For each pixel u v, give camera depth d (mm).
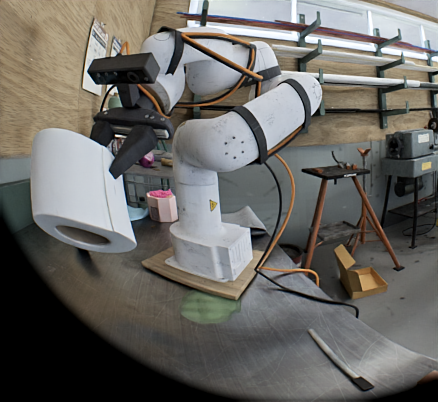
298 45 2370
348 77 2125
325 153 2265
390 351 102
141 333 79
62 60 488
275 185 2020
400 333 568
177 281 257
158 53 325
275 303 248
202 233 336
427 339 426
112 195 178
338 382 56
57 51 449
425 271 1211
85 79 671
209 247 303
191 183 355
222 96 437
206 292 251
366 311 880
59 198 107
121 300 131
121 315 94
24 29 248
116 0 951
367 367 78
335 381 59
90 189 150
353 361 96
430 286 981
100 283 141
